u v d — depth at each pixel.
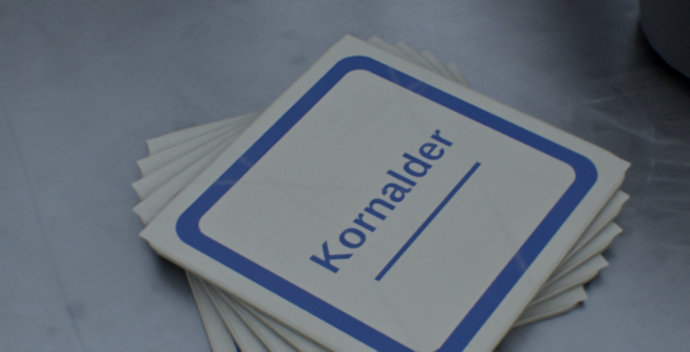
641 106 0.393
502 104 0.381
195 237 0.352
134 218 0.370
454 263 0.344
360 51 0.396
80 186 0.378
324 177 0.364
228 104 0.397
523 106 0.394
